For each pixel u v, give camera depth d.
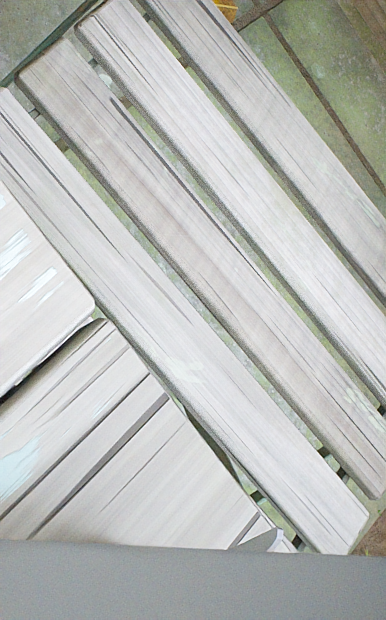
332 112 1.446
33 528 0.282
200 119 0.686
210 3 0.716
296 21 1.449
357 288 0.723
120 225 0.633
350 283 0.721
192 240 0.658
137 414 0.307
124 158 0.646
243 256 0.677
